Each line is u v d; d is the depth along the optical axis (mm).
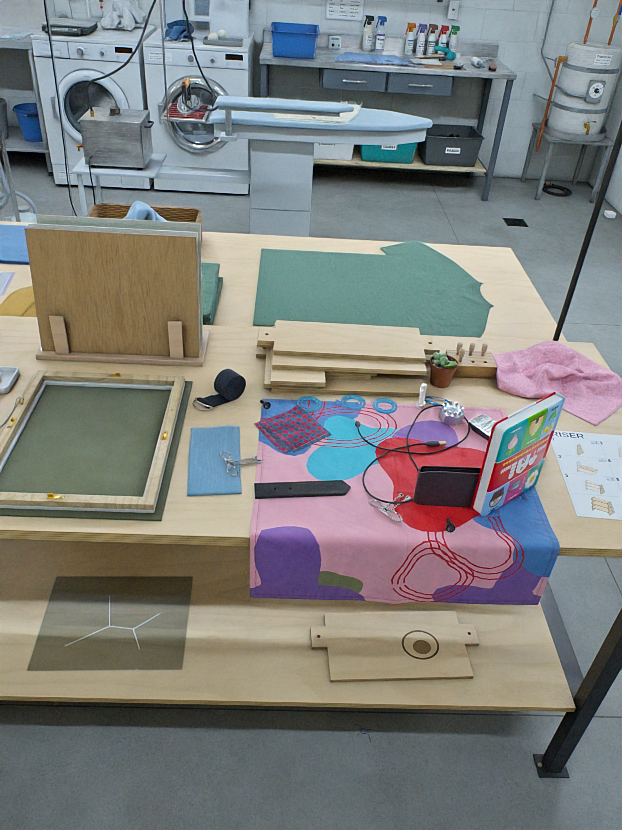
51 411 1404
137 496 1223
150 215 2162
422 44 5083
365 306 2025
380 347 1578
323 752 1785
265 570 1209
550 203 5348
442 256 2350
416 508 1245
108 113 3457
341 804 1685
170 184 4997
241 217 4731
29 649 1639
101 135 3389
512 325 1994
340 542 1171
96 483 1243
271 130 3341
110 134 3386
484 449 1394
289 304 2006
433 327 1947
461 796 1717
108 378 1476
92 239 1445
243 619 1744
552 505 1274
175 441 1351
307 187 3542
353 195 5226
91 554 1884
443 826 1658
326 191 5262
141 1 5009
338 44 5097
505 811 1694
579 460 1384
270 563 1198
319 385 1496
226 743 1789
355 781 1731
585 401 1553
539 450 1233
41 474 1253
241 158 4889
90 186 5043
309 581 1229
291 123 3305
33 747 1751
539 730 1869
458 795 1718
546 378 1583
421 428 1438
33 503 1173
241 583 1835
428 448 1386
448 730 1853
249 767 1743
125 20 4688
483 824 1667
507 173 5798
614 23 4858
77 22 4579
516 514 1248
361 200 5148
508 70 4855
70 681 1580
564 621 2165
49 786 1678
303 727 1836
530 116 5523
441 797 1712
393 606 1804
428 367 1633
